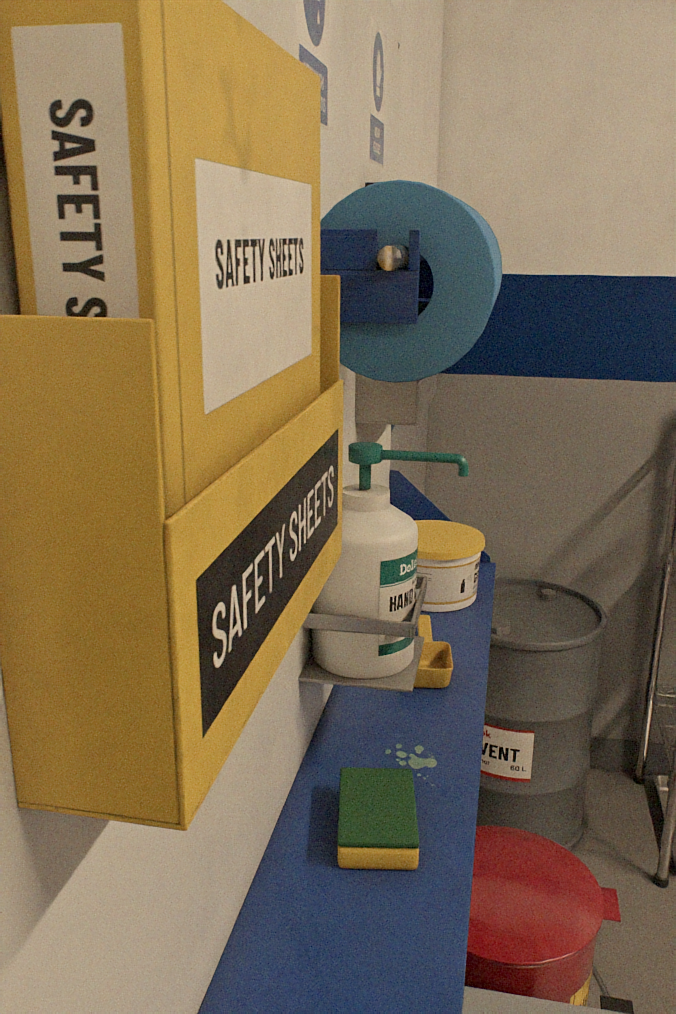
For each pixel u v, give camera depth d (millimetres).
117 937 470
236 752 671
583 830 2164
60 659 333
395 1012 618
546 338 2129
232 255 387
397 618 854
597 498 2219
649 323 2072
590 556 2266
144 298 311
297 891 730
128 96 291
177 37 312
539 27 1937
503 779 2008
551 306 2105
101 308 315
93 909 438
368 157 1060
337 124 875
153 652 324
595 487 2211
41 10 289
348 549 825
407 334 697
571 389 2152
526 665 1914
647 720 2312
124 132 295
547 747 1978
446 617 1252
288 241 479
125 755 341
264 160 425
